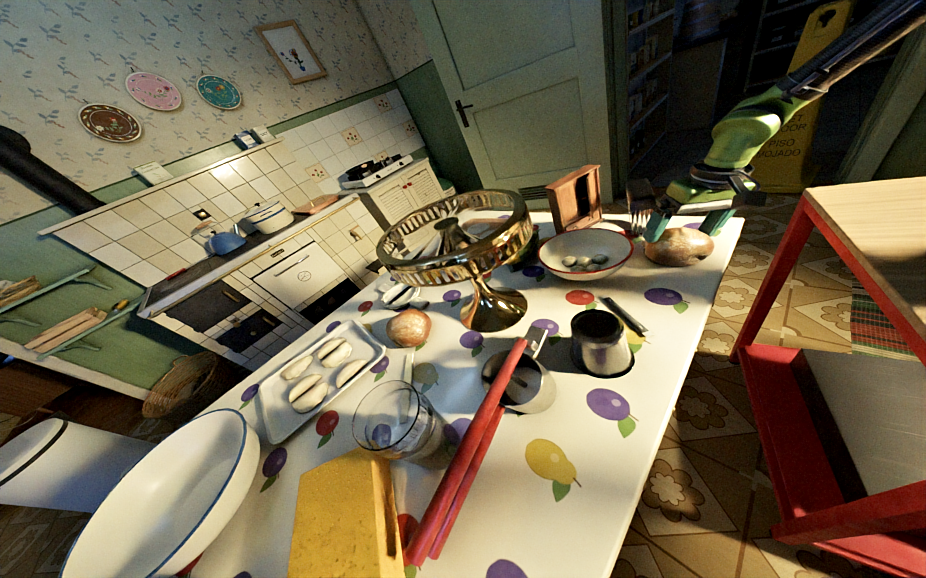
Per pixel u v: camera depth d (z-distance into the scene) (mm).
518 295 575
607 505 287
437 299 678
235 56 1765
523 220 371
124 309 1581
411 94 2496
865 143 1197
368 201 2098
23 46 1284
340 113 2248
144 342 1791
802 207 536
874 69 2288
